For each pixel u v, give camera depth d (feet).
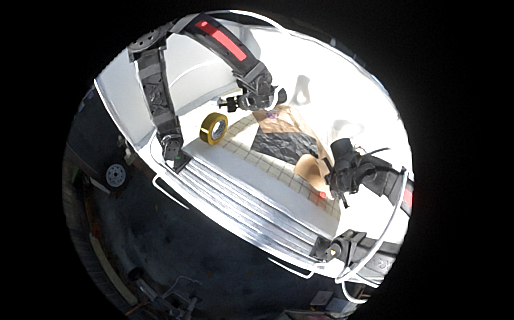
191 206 3.977
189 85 1.557
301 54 1.026
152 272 2.694
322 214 1.165
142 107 1.097
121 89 0.565
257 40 1.111
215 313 2.243
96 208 3.122
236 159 1.377
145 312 1.319
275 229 0.960
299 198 1.234
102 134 1.982
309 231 0.960
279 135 1.599
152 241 3.255
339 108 1.555
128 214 3.492
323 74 1.160
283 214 1.042
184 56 0.932
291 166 1.397
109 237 2.770
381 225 0.662
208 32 0.187
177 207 3.911
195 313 2.120
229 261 3.307
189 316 1.420
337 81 1.064
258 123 1.672
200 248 3.414
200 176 1.120
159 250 3.162
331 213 1.171
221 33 0.213
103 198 3.483
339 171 0.606
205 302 2.474
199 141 1.461
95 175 2.293
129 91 0.707
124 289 1.579
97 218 2.917
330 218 1.146
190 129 1.550
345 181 0.563
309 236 0.935
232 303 2.547
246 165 1.353
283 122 1.749
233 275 3.093
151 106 0.471
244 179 1.281
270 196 1.223
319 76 1.268
